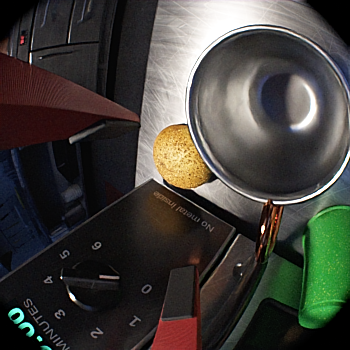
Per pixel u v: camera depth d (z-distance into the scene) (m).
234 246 0.191
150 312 0.126
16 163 1.287
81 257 0.153
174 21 0.166
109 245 0.171
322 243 0.127
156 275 0.155
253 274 0.120
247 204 0.212
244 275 0.123
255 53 0.123
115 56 1.382
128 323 0.115
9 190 1.632
